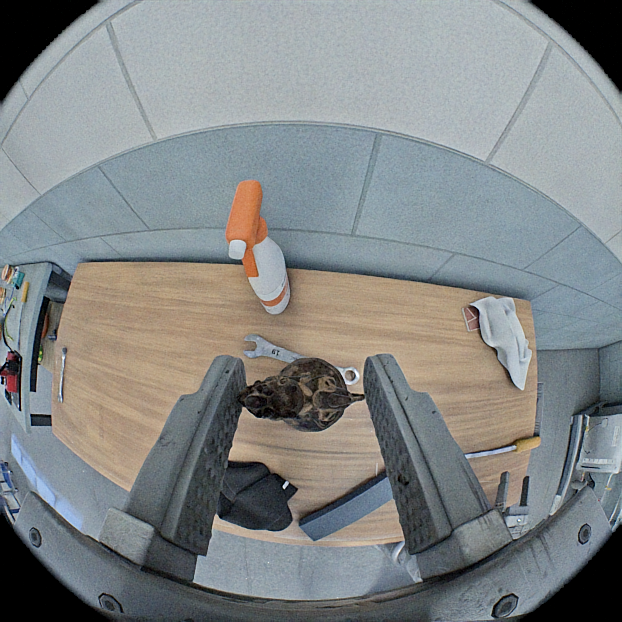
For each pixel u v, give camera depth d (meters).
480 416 0.376
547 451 1.013
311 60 0.118
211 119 0.177
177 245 0.442
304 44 0.102
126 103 0.122
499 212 0.251
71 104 0.076
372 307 0.447
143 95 0.122
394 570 0.799
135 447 0.340
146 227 0.371
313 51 0.109
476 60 0.075
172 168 0.240
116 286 0.453
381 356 0.085
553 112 0.074
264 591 0.714
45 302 0.735
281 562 0.851
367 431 0.375
